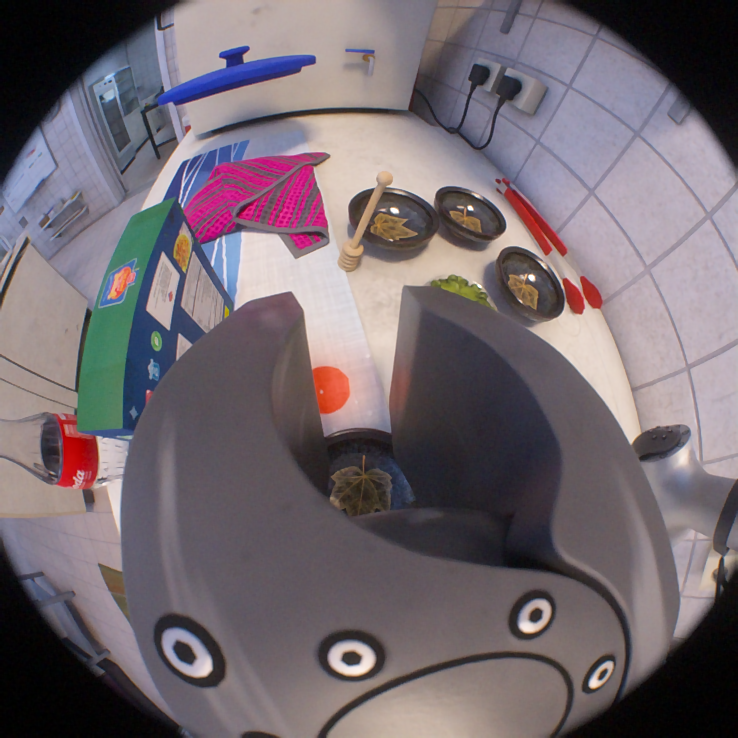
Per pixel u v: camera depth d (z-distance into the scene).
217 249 0.236
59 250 1.101
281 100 0.317
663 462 0.096
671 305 0.169
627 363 0.271
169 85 0.581
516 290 0.260
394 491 0.175
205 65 0.148
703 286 0.105
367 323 0.231
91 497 0.682
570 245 0.323
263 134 0.341
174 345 0.108
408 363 0.077
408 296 0.074
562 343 0.261
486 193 0.339
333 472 0.174
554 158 0.264
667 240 0.142
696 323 0.131
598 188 0.218
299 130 0.350
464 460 0.057
